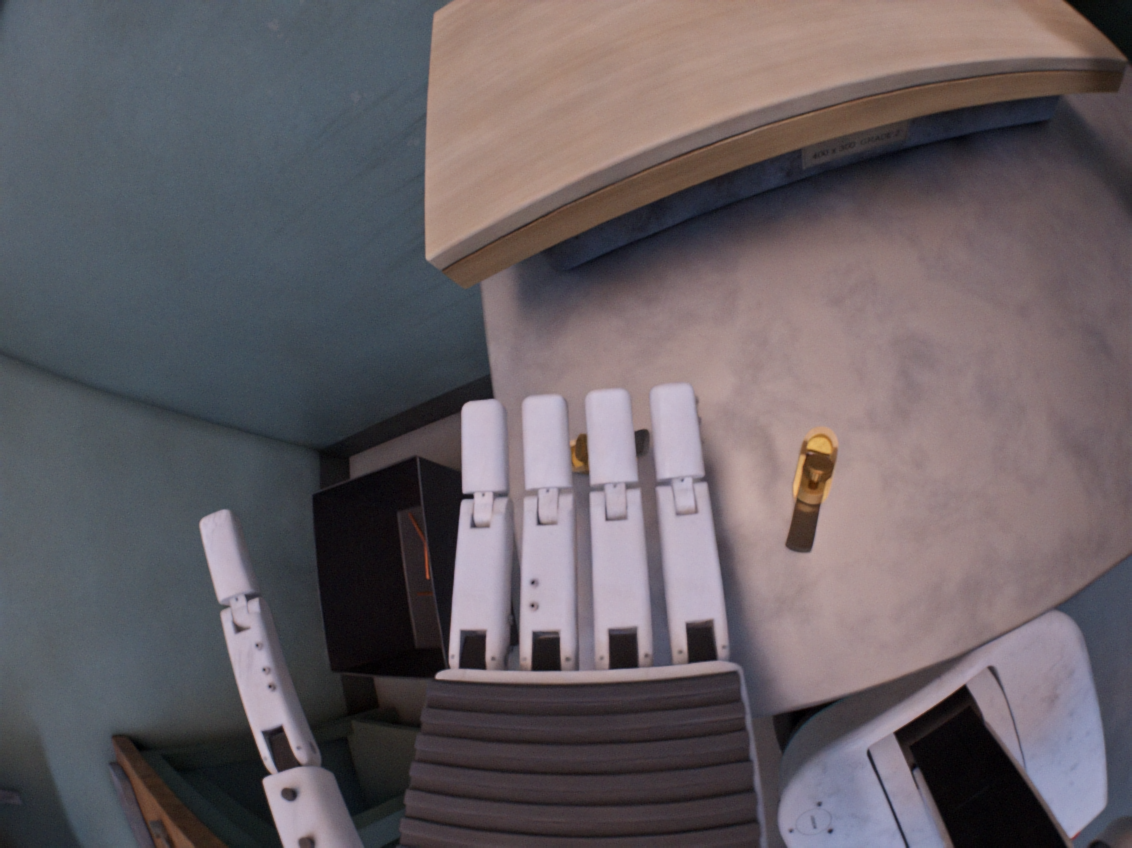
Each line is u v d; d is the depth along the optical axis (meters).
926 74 0.106
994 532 0.130
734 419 0.197
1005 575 0.123
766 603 0.171
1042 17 0.067
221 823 0.321
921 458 0.155
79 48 0.151
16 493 0.433
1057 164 0.127
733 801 0.063
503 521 0.133
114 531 0.659
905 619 0.141
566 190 0.163
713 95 0.140
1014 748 0.265
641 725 0.081
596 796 0.070
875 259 0.180
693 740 0.076
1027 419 0.131
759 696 0.160
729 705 0.081
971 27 0.091
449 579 0.871
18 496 0.437
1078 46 0.056
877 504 0.160
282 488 1.169
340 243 0.598
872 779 0.364
